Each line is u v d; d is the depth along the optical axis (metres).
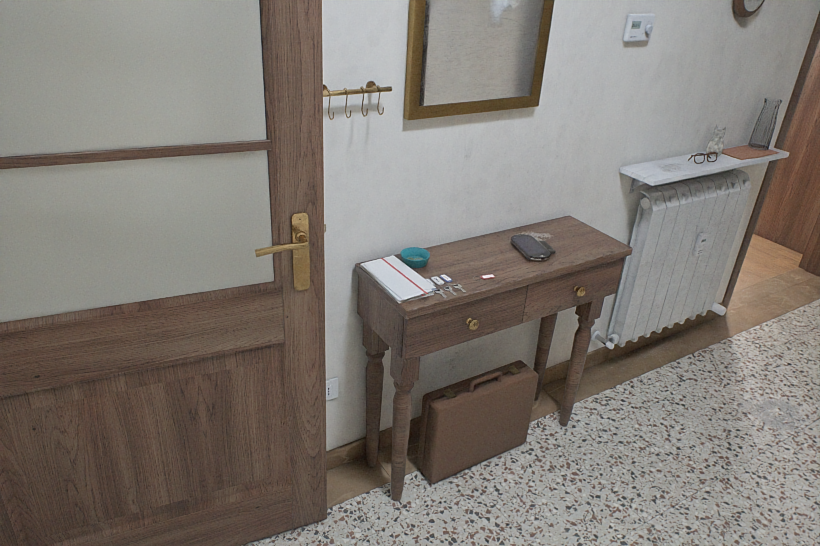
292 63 1.346
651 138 2.403
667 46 2.229
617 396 2.690
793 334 3.209
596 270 2.076
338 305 1.947
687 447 2.441
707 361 2.955
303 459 1.880
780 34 2.553
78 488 1.615
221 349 1.595
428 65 1.722
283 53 1.329
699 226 2.649
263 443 1.795
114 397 1.539
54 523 1.633
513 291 1.899
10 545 1.605
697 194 2.550
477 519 2.084
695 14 2.235
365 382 2.155
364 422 2.239
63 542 1.678
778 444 2.486
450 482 2.217
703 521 2.131
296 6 1.297
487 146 1.989
